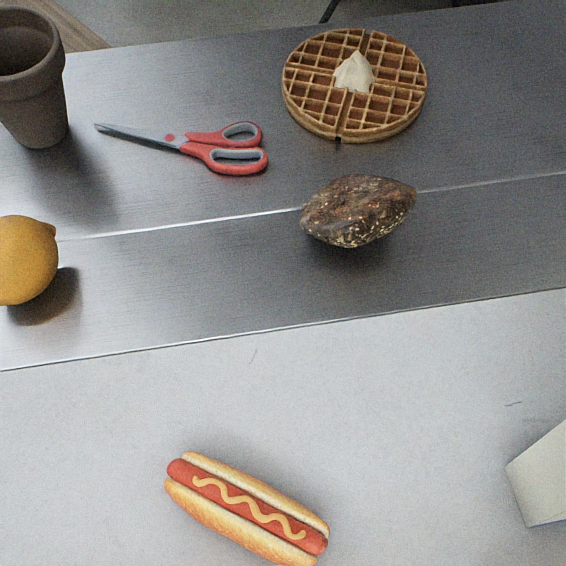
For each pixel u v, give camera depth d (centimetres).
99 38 89.6
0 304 52.3
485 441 50.3
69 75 66.2
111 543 47.3
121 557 46.9
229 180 60.7
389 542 47.3
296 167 61.3
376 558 46.8
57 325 54.6
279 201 59.7
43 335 54.2
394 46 65.5
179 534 47.6
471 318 54.7
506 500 48.4
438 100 64.6
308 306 55.2
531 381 52.3
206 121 63.6
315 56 64.8
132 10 207.8
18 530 47.7
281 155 61.9
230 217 59.1
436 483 49.0
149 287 56.1
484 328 54.3
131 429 50.8
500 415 51.2
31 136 60.0
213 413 51.4
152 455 50.0
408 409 51.4
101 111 64.2
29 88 53.7
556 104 64.3
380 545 47.2
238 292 55.8
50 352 53.6
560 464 40.6
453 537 47.4
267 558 44.4
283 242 57.9
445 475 49.2
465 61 66.8
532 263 56.8
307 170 61.1
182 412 51.4
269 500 44.1
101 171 61.2
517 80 65.6
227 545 47.2
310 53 65.7
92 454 50.0
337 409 51.4
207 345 53.8
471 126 63.2
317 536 42.6
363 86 62.4
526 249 57.4
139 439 50.5
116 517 48.1
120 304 55.4
